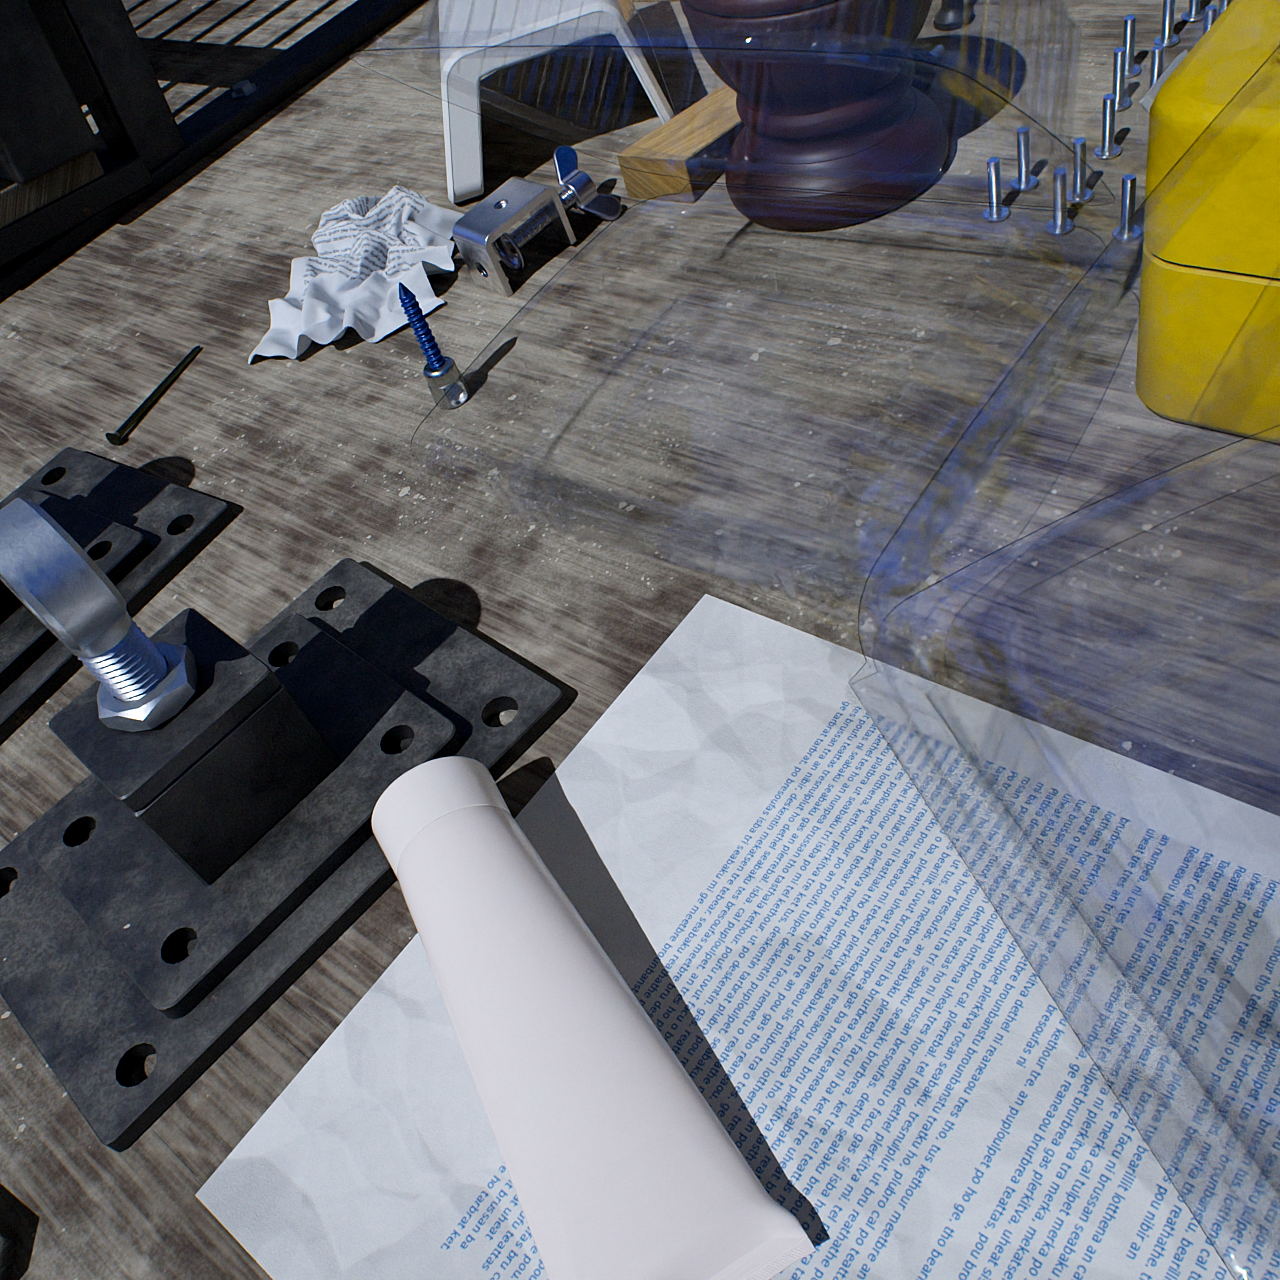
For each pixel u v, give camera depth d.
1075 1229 0.282
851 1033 0.326
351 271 0.667
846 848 0.363
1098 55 0.631
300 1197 0.337
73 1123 0.373
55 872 0.423
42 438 0.662
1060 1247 0.280
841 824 0.369
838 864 0.360
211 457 0.604
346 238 0.707
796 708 0.403
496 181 0.721
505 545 0.499
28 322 0.766
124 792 0.364
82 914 0.406
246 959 0.386
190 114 0.938
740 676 0.418
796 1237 0.289
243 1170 0.347
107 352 0.710
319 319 0.649
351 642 0.473
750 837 0.375
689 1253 0.285
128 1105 0.363
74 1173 0.361
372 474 0.557
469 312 0.630
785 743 0.395
